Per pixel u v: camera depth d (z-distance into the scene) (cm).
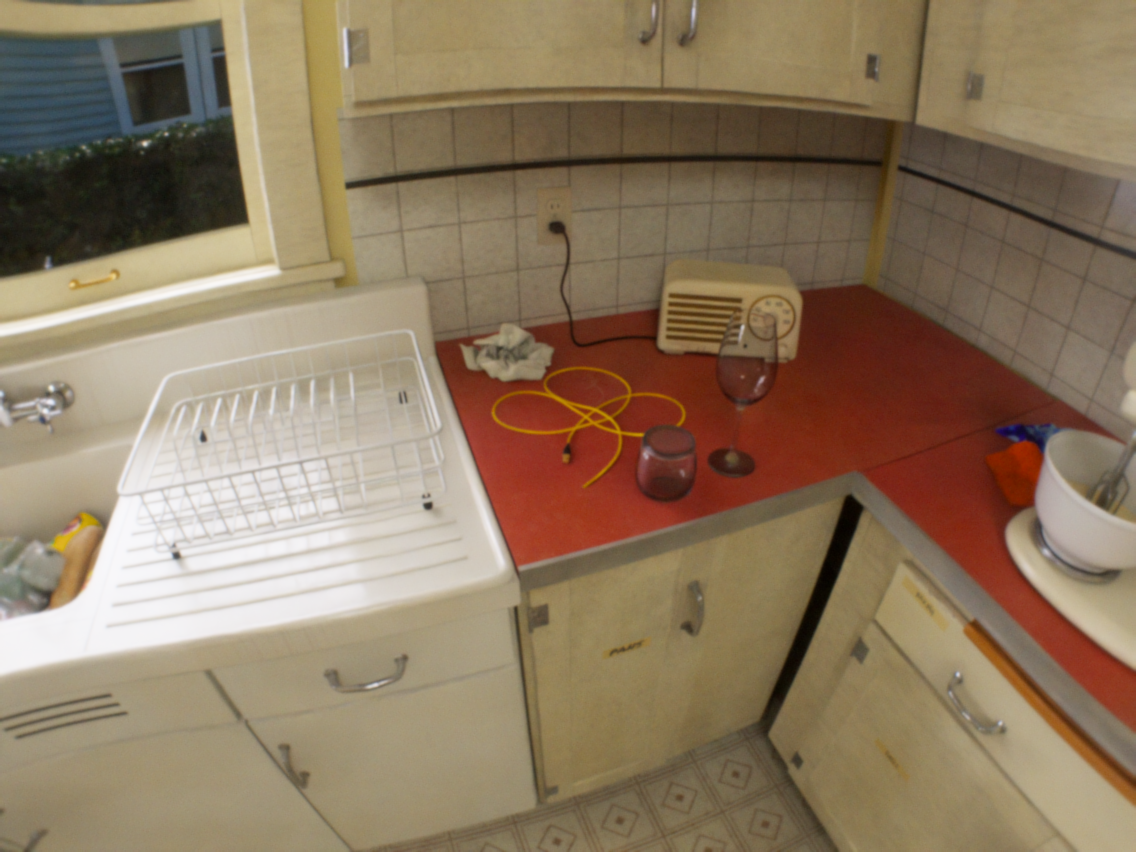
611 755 111.9
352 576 68.8
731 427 94.9
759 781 128.3
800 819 118.5
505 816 122.2
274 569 69.0
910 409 99.7
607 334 123.1
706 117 114.9
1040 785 57.5
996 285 114.6
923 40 89.1
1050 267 100.1
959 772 71.2
